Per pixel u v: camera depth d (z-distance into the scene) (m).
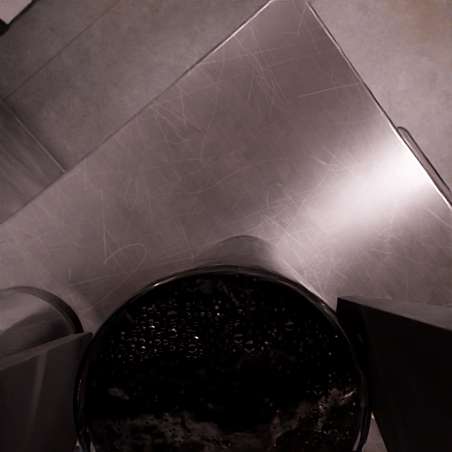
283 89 0.232
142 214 0.241
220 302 0.099
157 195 0.240
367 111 0.235
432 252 0.250
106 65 1.066
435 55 1.084
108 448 0.105
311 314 0.101
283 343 0.102
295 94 0.232
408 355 0.075
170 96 0.231
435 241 0.249
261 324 0.101
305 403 0.104
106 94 1.078
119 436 0.105
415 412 0.075
